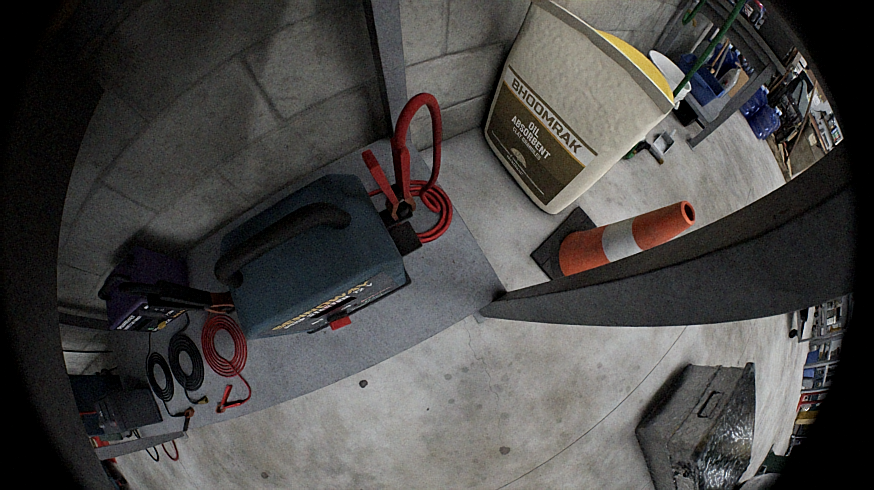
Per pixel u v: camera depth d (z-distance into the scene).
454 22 0.459
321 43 0.376
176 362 0.467
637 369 0.651
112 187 0.284
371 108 0.603
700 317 0.088
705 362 0.614
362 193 0.353
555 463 0.568
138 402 0.345
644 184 0.865
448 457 0.599
